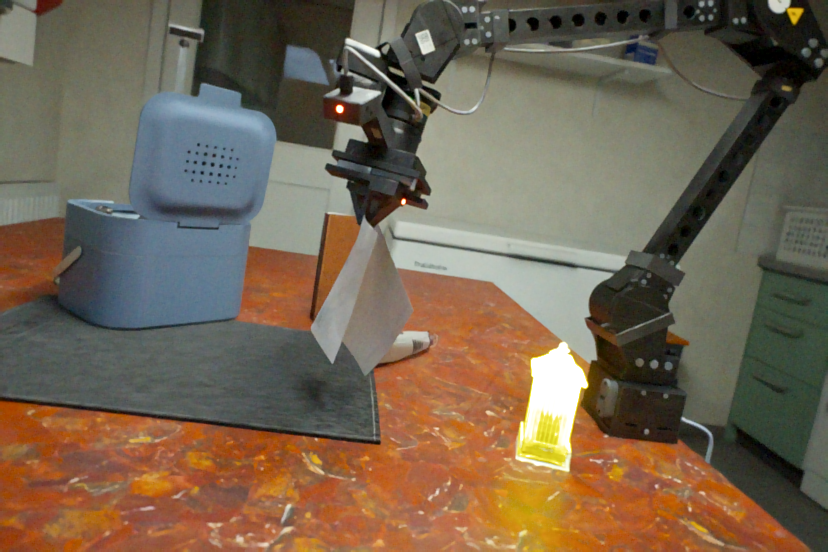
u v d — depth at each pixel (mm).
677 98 2672
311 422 618
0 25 1496
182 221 831
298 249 2661
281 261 1567
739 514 580
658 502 577
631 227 2740
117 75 2493
